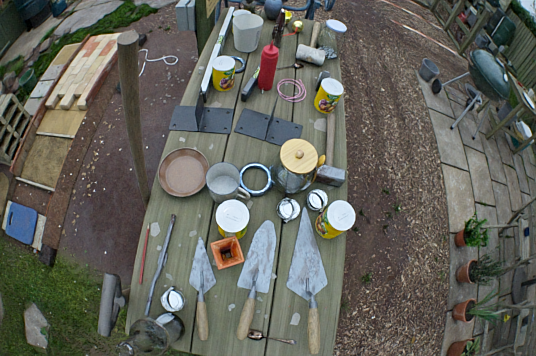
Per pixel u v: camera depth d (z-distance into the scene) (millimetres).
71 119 1623
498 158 1976
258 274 642
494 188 1796
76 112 1652
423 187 1694
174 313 581
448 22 2813
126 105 304
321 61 919
